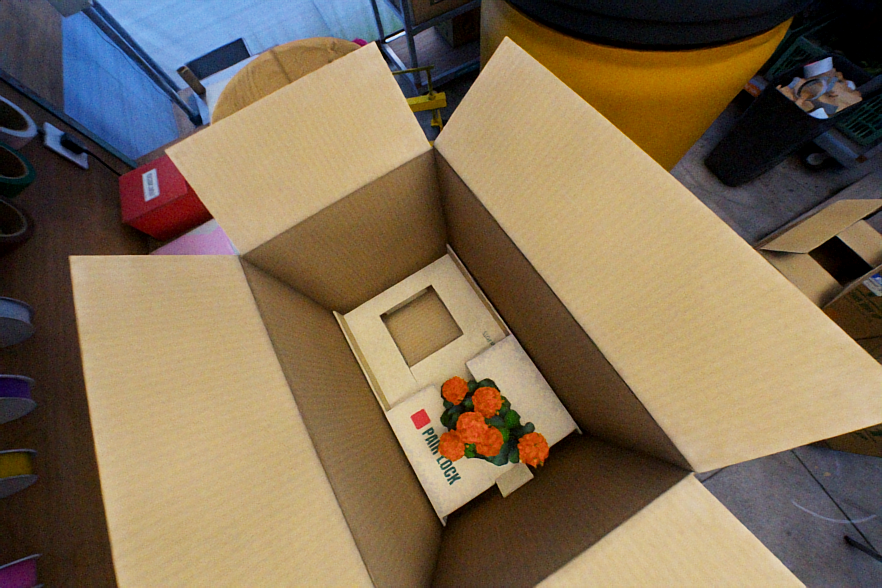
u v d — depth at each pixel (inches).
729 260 8.07
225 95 17.76
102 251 26.47
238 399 9.92
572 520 10.59
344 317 23.71
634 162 9.23
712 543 7.97
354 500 10.71
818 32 59.29
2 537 13.56
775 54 61.55
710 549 7.91
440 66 75.81
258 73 18.86
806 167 64.95
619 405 11.47
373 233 17.44
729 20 26.13
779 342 7.58
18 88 26.02
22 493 14.87
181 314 10.46
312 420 11.29
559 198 10.80
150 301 10.12
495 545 12.11
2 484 12.07
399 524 12.80
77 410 18.91
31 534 14.44
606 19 27.99
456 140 13.31
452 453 15.03
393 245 19.65
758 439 7.98
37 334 18.91
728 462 8.44
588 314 10.57
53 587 14.20
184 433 8.56
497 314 20.94
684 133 39.18
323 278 18.46
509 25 35.82
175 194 28.65
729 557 7.70
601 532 9.08
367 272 20.71
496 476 17.63
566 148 10.46
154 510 7.29
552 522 11.25
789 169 65.22
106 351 8.63
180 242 31.08
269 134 12.84
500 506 15.59
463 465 18.00
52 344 19.42
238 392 10.05
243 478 8.73
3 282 18.54
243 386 10.25
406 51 79.13
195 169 12.48
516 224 11.95
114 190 31.37
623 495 10.17
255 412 9.98
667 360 9.20
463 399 17.65
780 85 50.61
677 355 9.02
